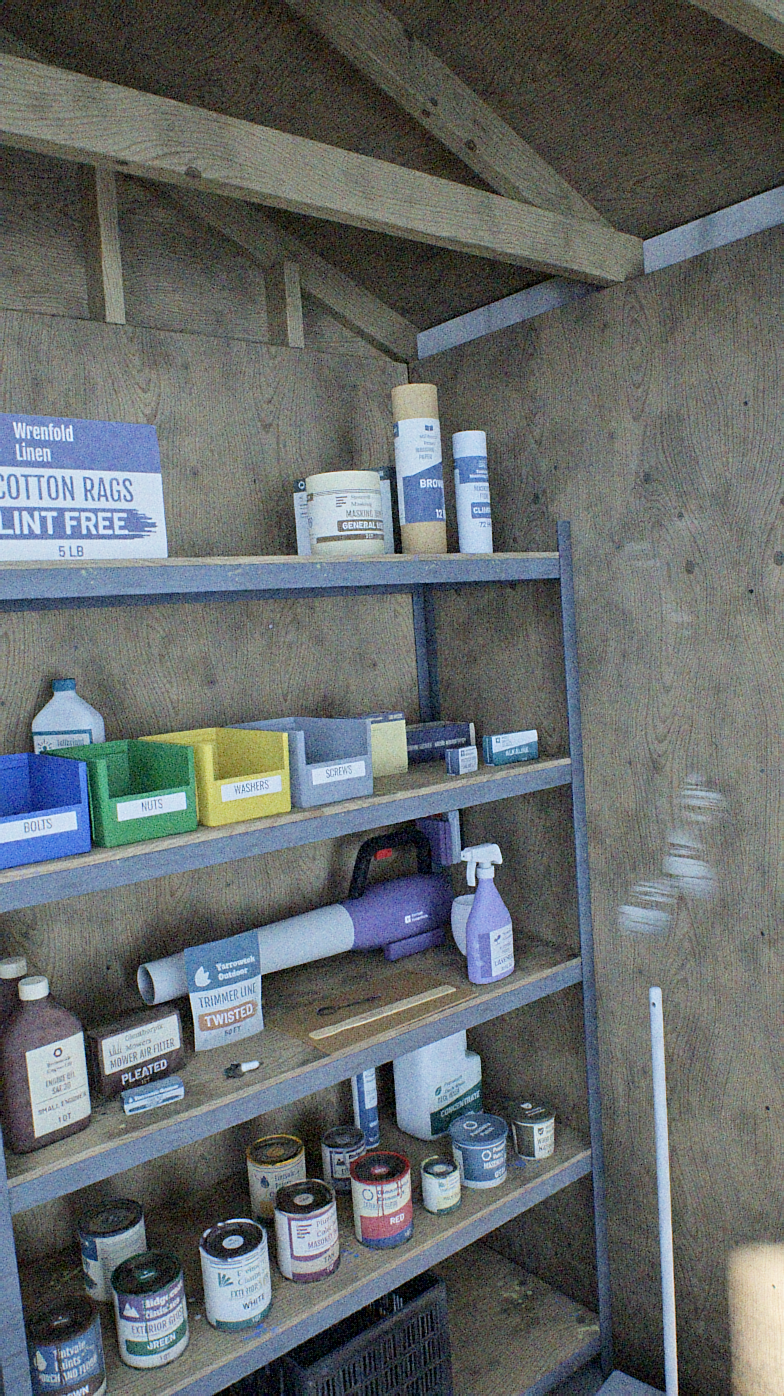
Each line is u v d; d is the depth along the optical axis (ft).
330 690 7.039
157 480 4.817
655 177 5.556
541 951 6.663
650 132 5.255
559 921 6.801
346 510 5.504
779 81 4.741
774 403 5.224
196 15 5.260
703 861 5.852
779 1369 5.760
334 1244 5.498
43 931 5.784
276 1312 5.189
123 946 6.094
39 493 4.436
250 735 5.443
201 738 5.664
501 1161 6.247
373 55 4.871
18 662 5.676
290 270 6.784
